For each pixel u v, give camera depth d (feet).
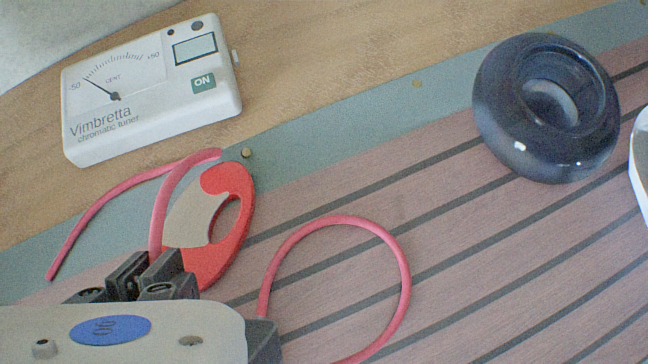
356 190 1.028
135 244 1.008
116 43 1.212
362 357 0.874
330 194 1.027
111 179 1.074
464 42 1.166
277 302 0.954
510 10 1.202
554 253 0.963
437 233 0.990
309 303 0.951
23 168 1.095
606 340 0.889
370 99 1.106
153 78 1.049
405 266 0.950
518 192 1.013
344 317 0.939
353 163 1.049
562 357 0.886
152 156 1.089
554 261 0.957
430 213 1.005
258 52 1.175
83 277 0.980
